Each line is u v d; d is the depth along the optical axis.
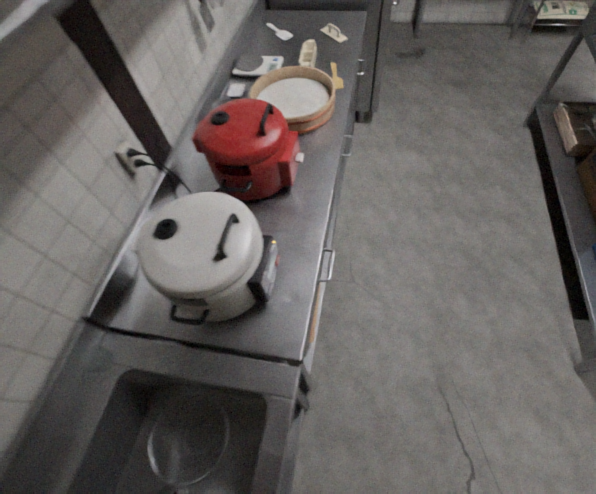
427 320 1.720
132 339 0.933
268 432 0.790
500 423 1.461
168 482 0.865
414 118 2.526
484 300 1.753
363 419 1.507
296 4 1.887
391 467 1.407
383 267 1.895
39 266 0.752
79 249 0.854
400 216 2.069
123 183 0.980
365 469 1.410
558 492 1.325
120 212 0.983
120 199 0.976
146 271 0.774
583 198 1.803
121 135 0.949
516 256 1.871
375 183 2.221
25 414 0.762
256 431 0.986
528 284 1.781
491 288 1.784
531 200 2.060
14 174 0.674
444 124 2.468
